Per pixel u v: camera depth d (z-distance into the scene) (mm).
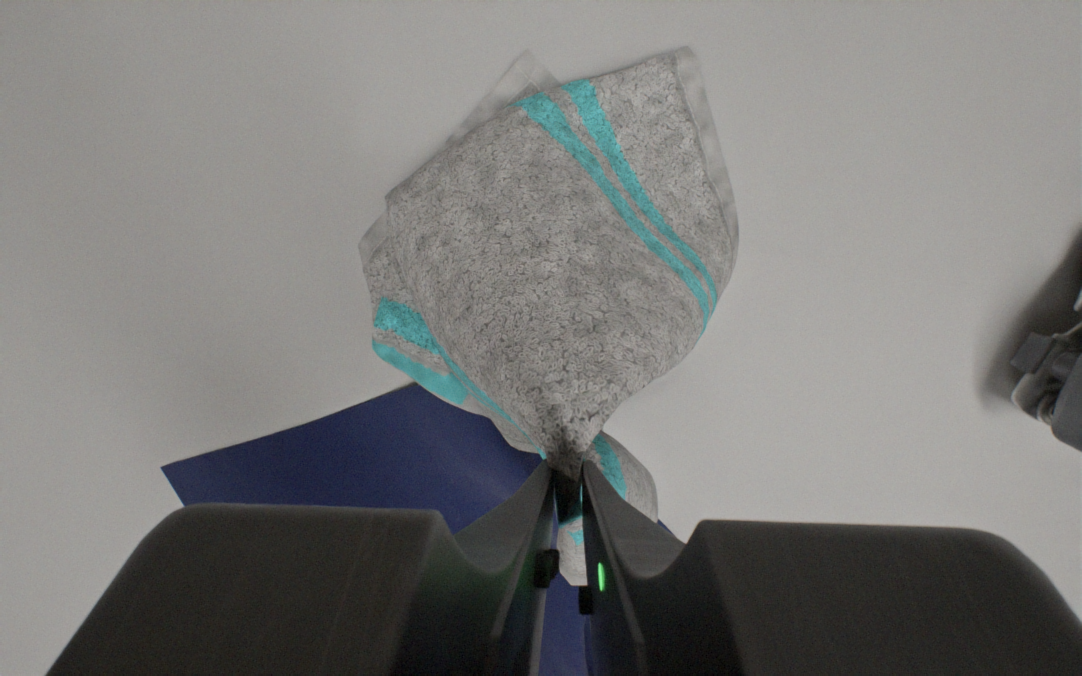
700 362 272
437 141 246
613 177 216
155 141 254
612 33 229
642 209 216
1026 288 251
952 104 229
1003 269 249
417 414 286
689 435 285
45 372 296
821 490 291
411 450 296
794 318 262
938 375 267
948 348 262
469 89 239
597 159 216
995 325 258
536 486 110
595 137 222
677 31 227
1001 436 275
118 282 277
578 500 134
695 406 280
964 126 232
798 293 258
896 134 234
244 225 264
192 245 269
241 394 293
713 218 236
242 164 255
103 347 289
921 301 256
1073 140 231
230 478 309
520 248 168
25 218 269
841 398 274
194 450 306
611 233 180
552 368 133
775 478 290
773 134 237
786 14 223
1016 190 238
